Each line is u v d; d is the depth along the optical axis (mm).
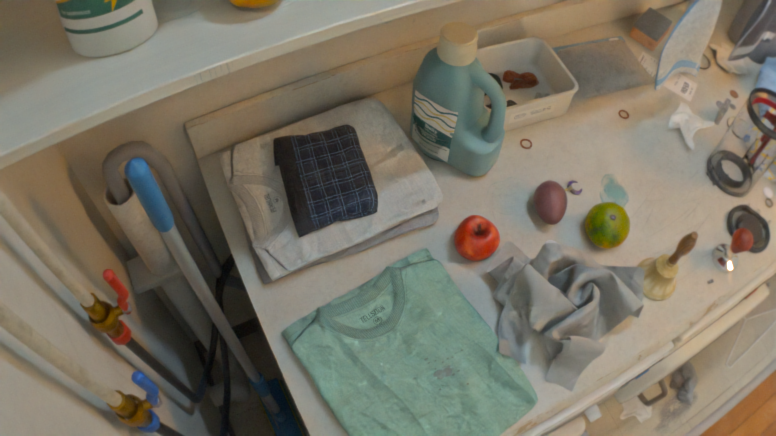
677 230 1010
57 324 597
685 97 1184
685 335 960
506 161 1081
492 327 916
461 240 939
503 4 1132
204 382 1184
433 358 875
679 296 941
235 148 1040
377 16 601
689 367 1728
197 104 991
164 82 544
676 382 1738
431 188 992
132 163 602
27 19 607
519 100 1156
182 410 1099
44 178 756
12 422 382
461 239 939
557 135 1116
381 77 1126
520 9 1167
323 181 986
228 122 1035
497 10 1140
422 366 869
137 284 1135
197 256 1363
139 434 730
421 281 939
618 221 944
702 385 1736
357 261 973
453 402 839
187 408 1159
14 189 606
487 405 831
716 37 1306
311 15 592
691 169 1083
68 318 646
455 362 871
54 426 464
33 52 574
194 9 600
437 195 987
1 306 376
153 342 1116
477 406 833
